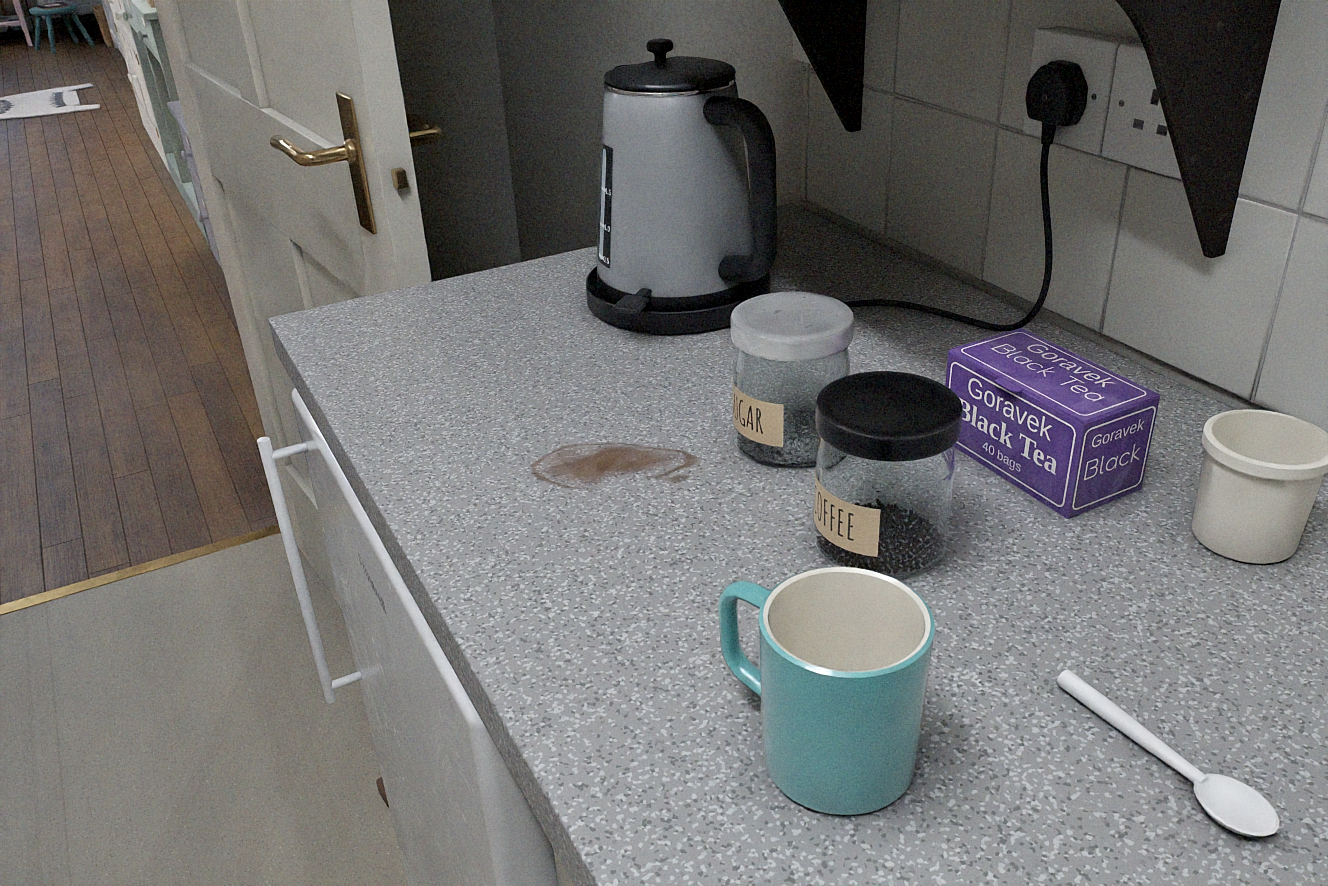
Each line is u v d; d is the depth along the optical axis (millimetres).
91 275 3838
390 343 1041
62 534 2445
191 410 2932
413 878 1383
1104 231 952
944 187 1115
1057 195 987
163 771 1824
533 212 2210
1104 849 518
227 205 1924
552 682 632
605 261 1047
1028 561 711
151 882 1634
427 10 2049
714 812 546
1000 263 1074
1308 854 511
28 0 8364
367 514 856
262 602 2204
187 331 3384
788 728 525
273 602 2203
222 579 2276
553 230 2139
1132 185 913
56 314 3545
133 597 2236
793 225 1277
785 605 554
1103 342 993
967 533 740
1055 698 604
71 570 2326
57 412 2954
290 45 1341
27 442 2817
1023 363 786
